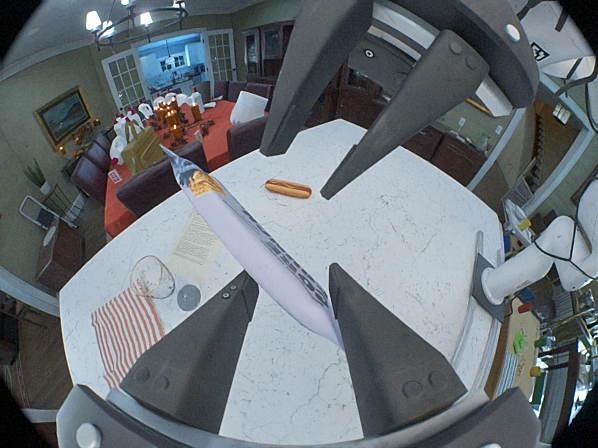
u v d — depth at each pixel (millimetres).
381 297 346
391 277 375
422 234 458
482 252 393
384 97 1915
